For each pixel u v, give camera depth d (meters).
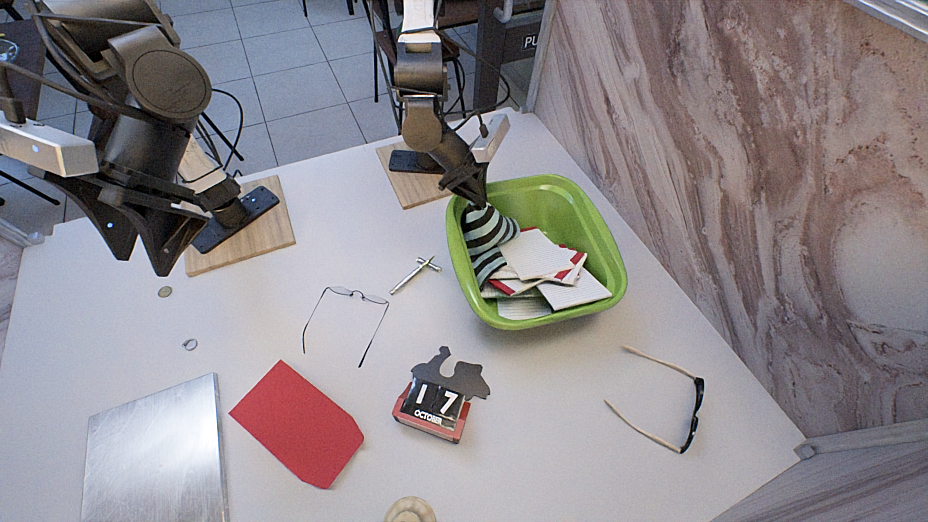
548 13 0.910
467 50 0.608
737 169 0.632
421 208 0.928
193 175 0.690
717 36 0.592
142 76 0.306
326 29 2.996
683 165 0.726
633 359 0.745
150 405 0.650
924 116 0.420
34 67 1.372
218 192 0.748
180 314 0.757
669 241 0.822
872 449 0.556
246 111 2.427
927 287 0.465
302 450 0.623
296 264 0.829
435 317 0.775
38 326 0.732
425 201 0.930
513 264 0.749
